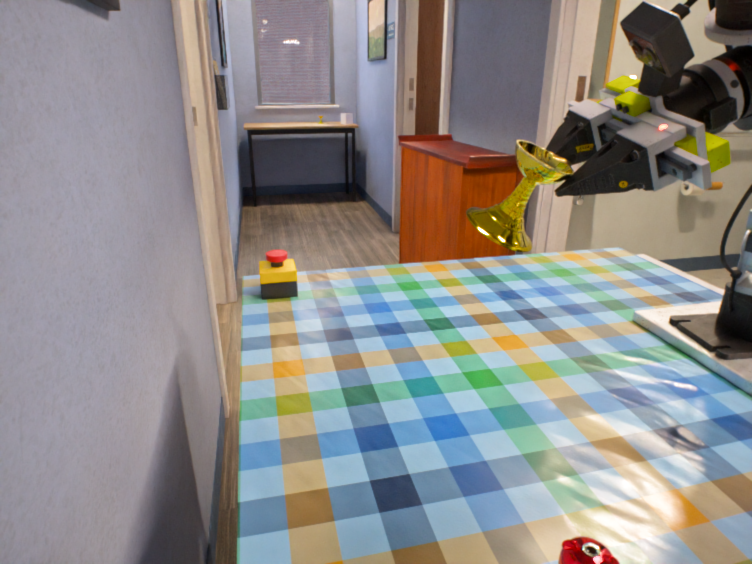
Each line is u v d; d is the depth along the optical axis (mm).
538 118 1884
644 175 378
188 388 1151
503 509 476
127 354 695
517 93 2019
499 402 637
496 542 441
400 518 466
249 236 3987
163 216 1025
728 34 371
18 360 394
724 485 501
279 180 5396
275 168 5339
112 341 635
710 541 438
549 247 1978
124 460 639
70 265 517
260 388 664
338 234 4048
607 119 438
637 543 438
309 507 478
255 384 672
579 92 1776
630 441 566
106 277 632
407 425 594
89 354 551
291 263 959
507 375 696
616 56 2636
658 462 534
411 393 655
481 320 856
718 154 369
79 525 480
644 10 361
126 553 610
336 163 5463
